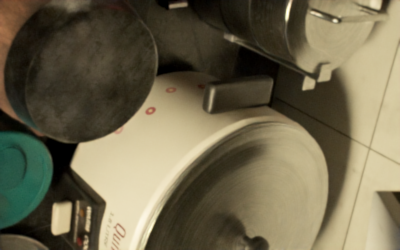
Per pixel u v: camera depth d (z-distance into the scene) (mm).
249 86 631
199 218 606
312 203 710
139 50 491
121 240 601
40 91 456
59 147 700
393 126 736
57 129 480
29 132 607
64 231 657
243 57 812
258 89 640
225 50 789
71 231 662
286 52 627
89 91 481
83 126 493
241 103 634
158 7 704
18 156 601
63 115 477
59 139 486
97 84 482
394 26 717
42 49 441
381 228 132
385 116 742
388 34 725
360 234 795
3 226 622
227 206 623
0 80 466
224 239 640
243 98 633
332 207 824
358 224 795
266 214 665
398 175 740
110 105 499
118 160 627
